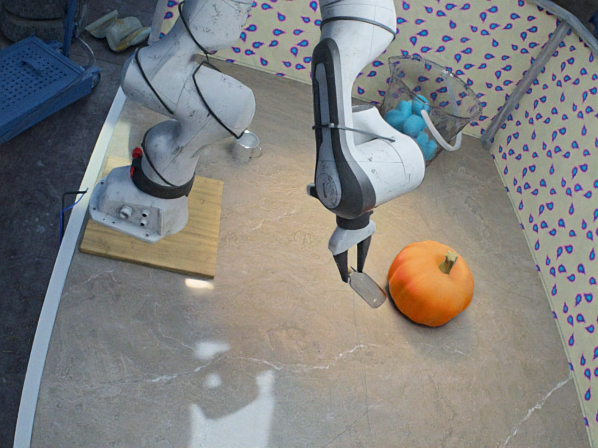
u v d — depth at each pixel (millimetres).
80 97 2481
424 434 1017
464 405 1101
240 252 1171
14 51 2382
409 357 1142
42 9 2550
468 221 1569
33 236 1954
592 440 1133
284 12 1559
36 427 747
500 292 1404
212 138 928
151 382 892
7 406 1471
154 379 898
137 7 3408
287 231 1267
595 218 1343
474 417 1087
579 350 1286
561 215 1485
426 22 1595
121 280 1009
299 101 1668
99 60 2859
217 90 872
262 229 1242
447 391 1113
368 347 1122
